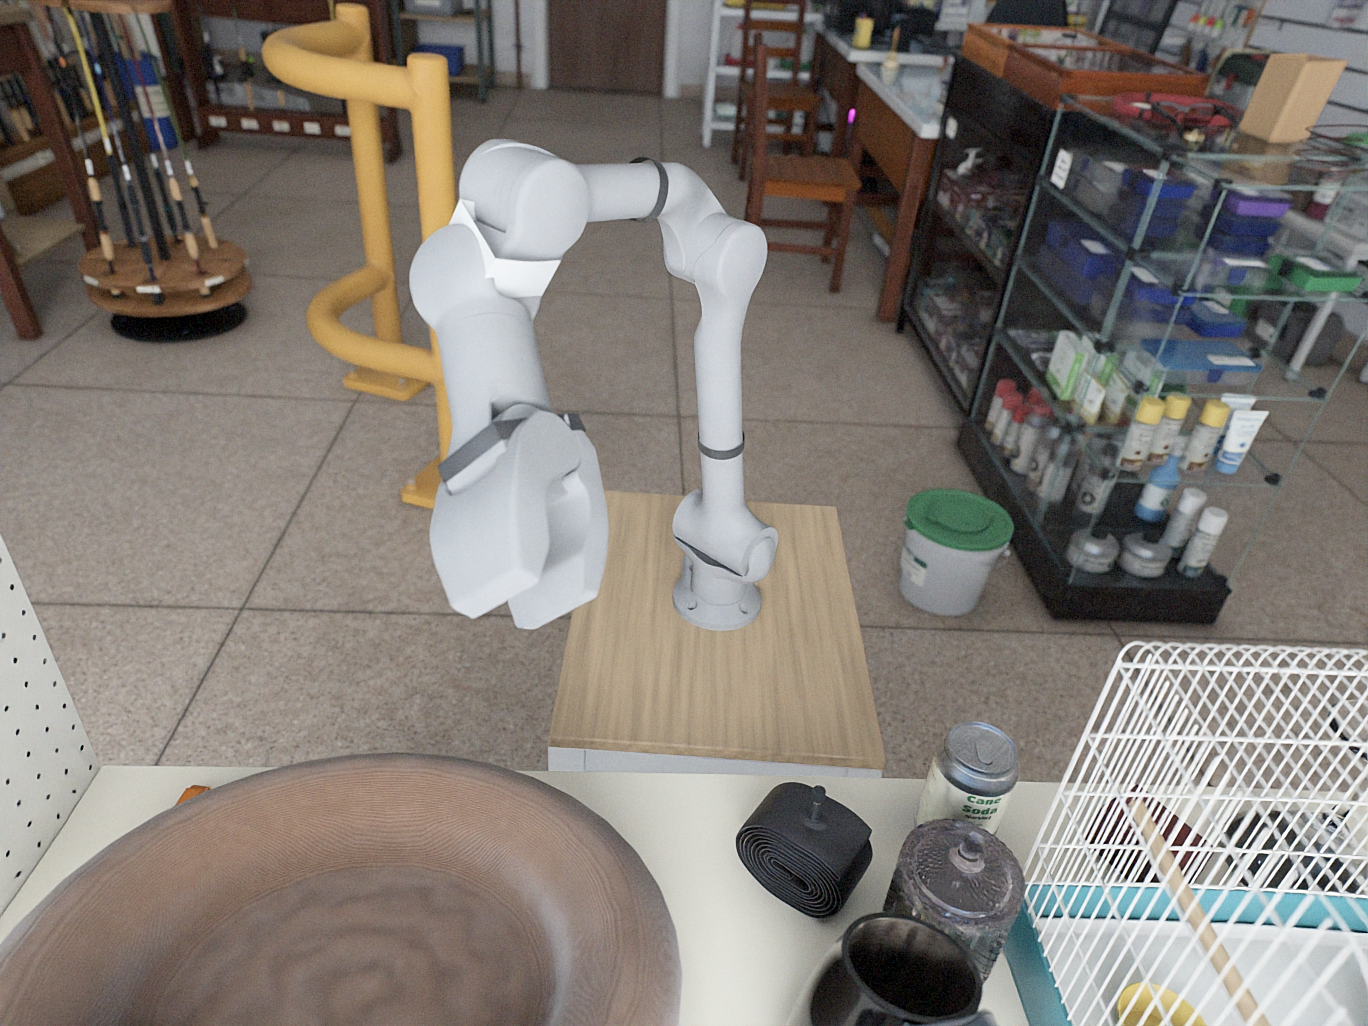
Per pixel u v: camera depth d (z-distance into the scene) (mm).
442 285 629
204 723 1837
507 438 571
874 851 822
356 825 721
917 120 3355
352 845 725
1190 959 752
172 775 840
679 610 1107
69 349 3086
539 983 659
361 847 727
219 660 1979
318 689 1929
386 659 2013
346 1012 632
